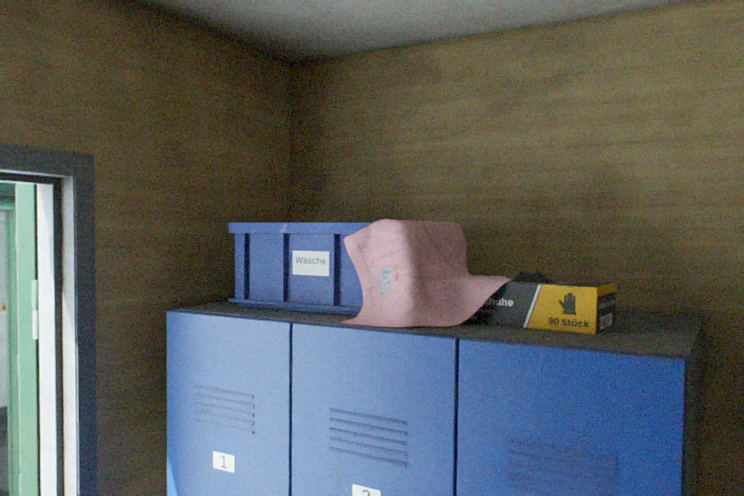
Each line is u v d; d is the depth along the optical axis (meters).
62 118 1.118
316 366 1.058
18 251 1.234
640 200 1.271
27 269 1.230
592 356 0.837
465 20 1.336
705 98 1.208
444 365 0.943
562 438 0.860
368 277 1.137
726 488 1.212
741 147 1.181
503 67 1.401
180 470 1.225
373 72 1.563
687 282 1.234
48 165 1.094
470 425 0.925
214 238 1.456
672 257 1.245
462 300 1.066
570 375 0.852
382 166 1.559
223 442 1.167
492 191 1.423
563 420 0.858
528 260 1.387
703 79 1.209
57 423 1.167
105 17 1.187
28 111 1.064
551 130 1.353
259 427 1.124
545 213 1.365
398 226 1.100
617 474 0.826
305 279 1.213
